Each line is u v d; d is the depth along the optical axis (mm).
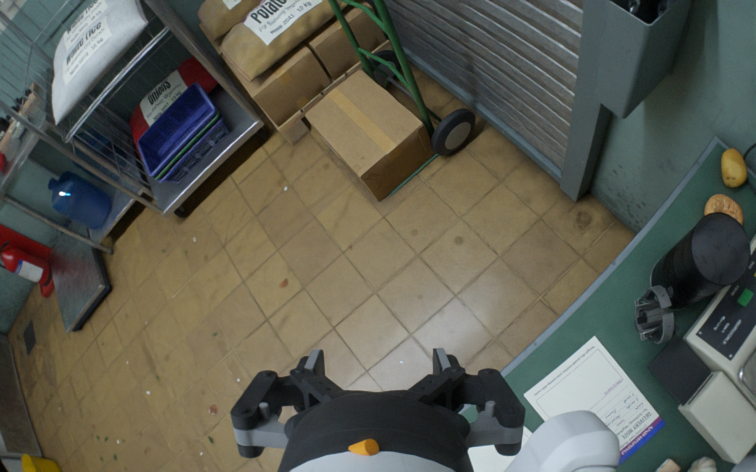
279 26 1465
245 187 1834
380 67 1717
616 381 609
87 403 1622
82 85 1093
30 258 1797
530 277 1435
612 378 613
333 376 1451
